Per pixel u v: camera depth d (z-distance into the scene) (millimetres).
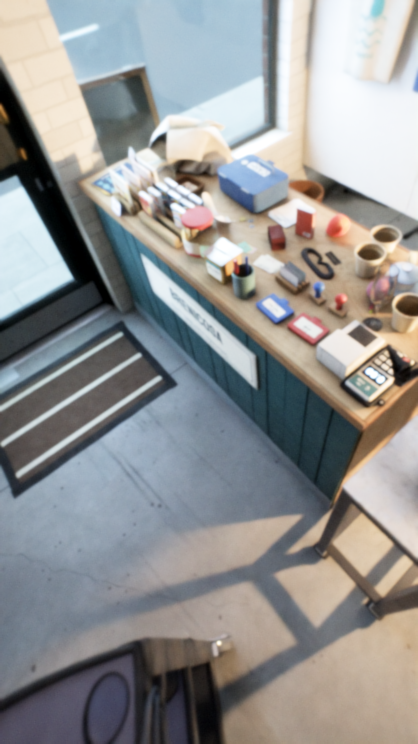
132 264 2021
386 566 1613
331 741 1371
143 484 1915
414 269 1216
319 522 1736
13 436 2137
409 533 901
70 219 2098
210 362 1911
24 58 1518
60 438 2100
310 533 1714
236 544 1719
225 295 1338
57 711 643
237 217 1577
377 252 1292
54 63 1574
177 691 934
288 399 1388
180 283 1606
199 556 1707
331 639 1496
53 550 1783
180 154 1665
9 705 654
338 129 2390
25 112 1670
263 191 1511
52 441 2095
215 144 1728
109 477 1954
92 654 1550
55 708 645
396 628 1498
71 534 1815
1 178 1838
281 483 1849
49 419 2175
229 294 1339
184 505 1837
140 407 2164
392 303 1241
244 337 1383
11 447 2100
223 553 1704
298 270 1296
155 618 1592
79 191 1926
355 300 1264
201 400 2150
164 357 2347
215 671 1350
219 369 1861
